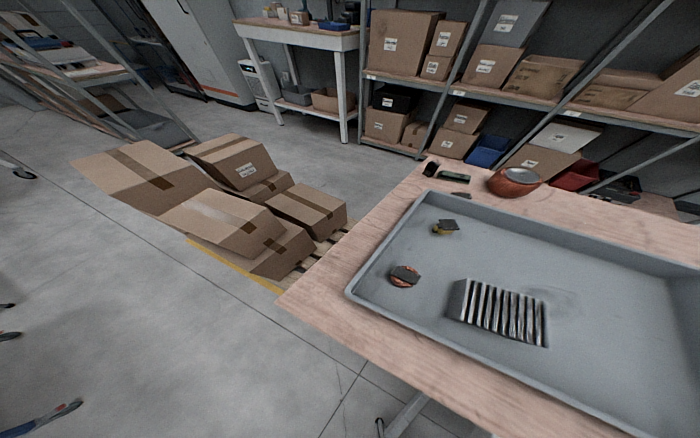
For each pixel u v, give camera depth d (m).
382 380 0.824
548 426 0.174
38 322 0.925
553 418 0.177
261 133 2.097
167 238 1.237
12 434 0.602
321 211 0.897
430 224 0.311
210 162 0.731
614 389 0.188
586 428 0.173
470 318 0.194
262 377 0.820
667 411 0.179
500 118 1.523
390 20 1.101
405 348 0.208
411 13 1.044
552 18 1.025
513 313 0.198
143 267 1.111
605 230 0.318
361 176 1.680
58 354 0.850
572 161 1.302
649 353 0.208
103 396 0.770
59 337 0.890
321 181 1.625
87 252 1.161
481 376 0.195
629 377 0.194
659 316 0.232
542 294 0.245
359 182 1.629
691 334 0.213
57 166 1.658
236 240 0.562
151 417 0.737
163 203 0.648
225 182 0.890
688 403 0.183
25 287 1.025
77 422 0.724
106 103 1.714
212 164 0.732
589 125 1.180
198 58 1.964
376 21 1.128
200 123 2.202
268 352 0.875
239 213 0.578
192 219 0.559
